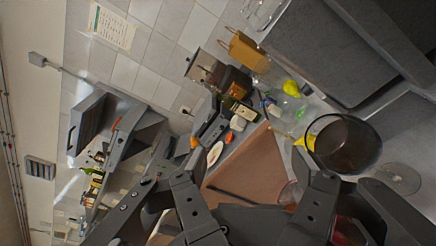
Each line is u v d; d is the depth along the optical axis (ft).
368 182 0.280
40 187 8.233
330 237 0.252
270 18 0.865
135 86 4.799
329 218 0.211
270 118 2.561
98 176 6.071
